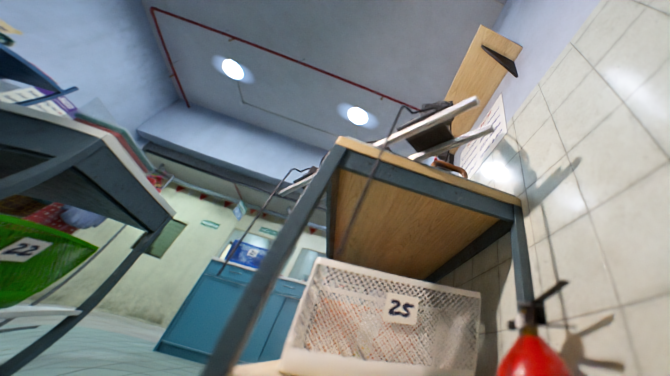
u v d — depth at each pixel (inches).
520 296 22.44
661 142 16.01
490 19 90.03
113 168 30.37
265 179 127.15
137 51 91.14
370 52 102.66
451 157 74.99
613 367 13.43
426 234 37.89
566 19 36.00
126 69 88.96
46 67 64.30
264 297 13.90
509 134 41.93
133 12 82.93
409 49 100.87
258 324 74.22
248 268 82.65
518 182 33.36
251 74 112.83
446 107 28.68
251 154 126.85
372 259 48.78
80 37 69.15
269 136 139.06
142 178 36.11
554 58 35.64
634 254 15.19
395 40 98.28
